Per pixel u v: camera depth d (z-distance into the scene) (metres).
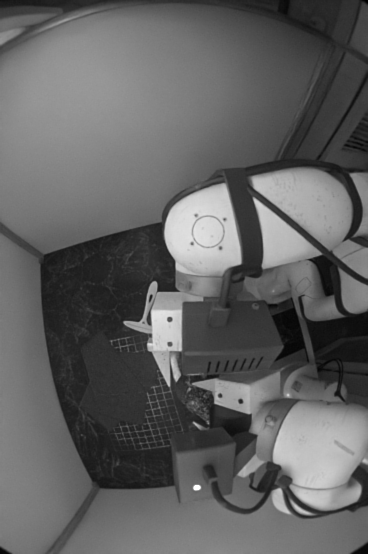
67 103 0.244
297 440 0.110
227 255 0.140
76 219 0.592
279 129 0.414
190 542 0.161
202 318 0.136
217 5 0.096
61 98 0.228
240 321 0.133
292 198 0.122
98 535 0.161
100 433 0.522
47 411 0.461
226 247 0.138
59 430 0.466
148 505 0.345
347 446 0.074
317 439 0.097
